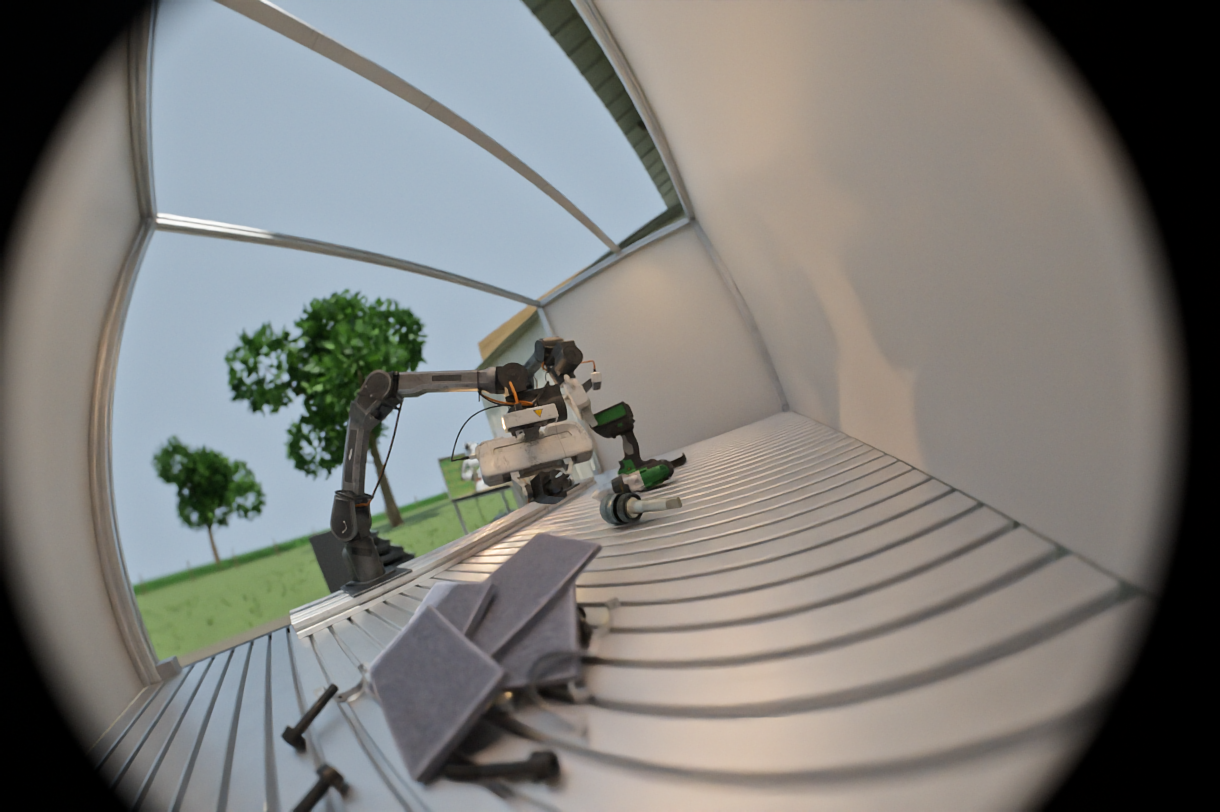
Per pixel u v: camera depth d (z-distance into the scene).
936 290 0.103
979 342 0.078
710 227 0.898
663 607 0.223
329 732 0.091
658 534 0.407
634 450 0.735
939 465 0.149
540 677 0.146
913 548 0.116
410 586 0.459
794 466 0.421
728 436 1.038
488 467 0.470
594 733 0.105
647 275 1.267
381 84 0.257
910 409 0.188
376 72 0.228
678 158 0.651
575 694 0.135
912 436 0.193
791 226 0.301
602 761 0.090
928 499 0.144
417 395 0.543
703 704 0.104
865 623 0.096
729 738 0.075
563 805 0.059
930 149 0.051
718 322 1.146
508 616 0.207
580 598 0.292
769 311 0.711
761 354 1.050
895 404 0.218
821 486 0.301
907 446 0.207
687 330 1.214
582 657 0.188
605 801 0.059
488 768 0.077
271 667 0.159
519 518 0.781
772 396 1.069
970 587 0.059
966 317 0.084
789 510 0.291
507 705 0.131
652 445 1.340
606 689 0.142
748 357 1.102
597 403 1.452
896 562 0.118
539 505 0.891
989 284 0.057
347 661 0.199
